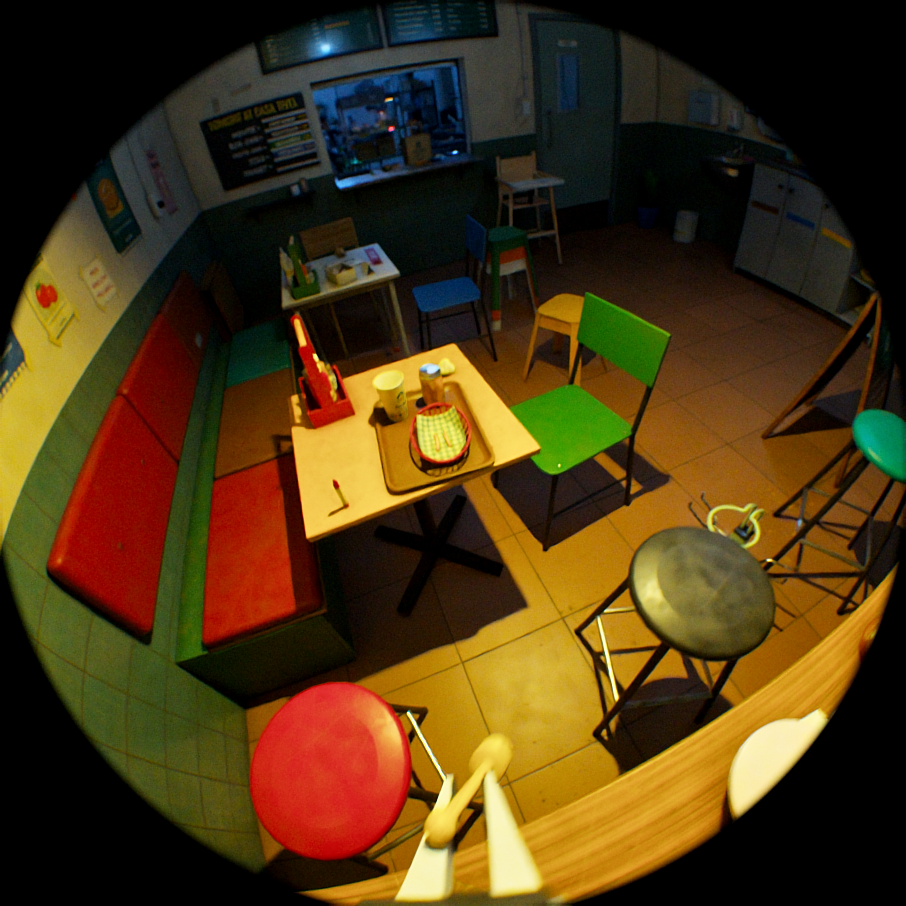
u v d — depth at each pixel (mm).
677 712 1160
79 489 877
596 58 3124
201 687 1139
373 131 4588
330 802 604
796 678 410
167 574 1198
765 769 315
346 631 1364
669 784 367
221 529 1338
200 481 1599
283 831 577
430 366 1131
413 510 1878
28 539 699
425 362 1380
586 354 2586
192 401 1721
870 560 1084
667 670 1254
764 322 2618
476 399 1196
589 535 1660
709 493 1715
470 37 2754
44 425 851
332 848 557
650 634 1347
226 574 1205
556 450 1407
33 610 643
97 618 836
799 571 1397
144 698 881
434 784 1123
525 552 1646
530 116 3355
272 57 2429
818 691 391
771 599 741
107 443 1029
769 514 1592
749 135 2820
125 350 1355
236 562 1233
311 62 2560
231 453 1621
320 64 2607
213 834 845
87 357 1109
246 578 1187
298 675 1353
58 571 727
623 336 1318
